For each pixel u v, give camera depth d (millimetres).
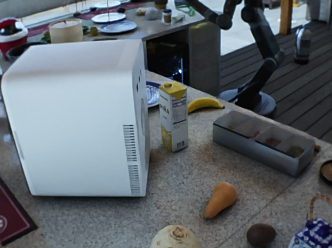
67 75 887
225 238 939
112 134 950
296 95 3690
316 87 3836
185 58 2843
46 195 1071
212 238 942
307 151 1130
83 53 996
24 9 7498
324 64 4395
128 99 900
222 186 1020
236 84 3969
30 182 1040
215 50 3059
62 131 950
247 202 1052
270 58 2652
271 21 6115
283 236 930
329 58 4574
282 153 1130
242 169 1186
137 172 1007
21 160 1002
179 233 794
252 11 2563
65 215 1036
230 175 1164
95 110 917
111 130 944
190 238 801
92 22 2879
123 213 1038
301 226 954
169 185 1136
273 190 1089
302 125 3186
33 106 916
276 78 4072
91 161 994
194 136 1370
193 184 1135
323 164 1155
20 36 2177
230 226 975
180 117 1239
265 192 1084
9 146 1364
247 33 5545
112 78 879
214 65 3118
